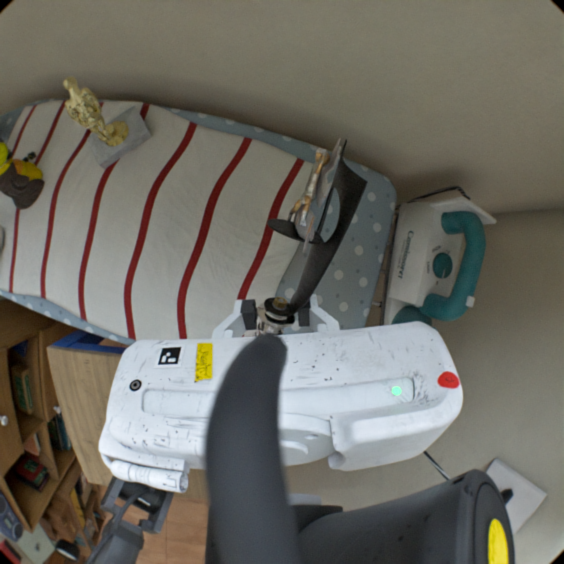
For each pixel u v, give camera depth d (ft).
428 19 0.354
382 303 1.291
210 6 0.464
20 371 1.940
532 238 0.984
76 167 0.892
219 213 1.051
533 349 0.869
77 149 0.880
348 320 1.211
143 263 1.011
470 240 0.901
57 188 0.884
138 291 1.017
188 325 1.072
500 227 1.221
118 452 0.355
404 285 1.139
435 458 1.215
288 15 0.485
